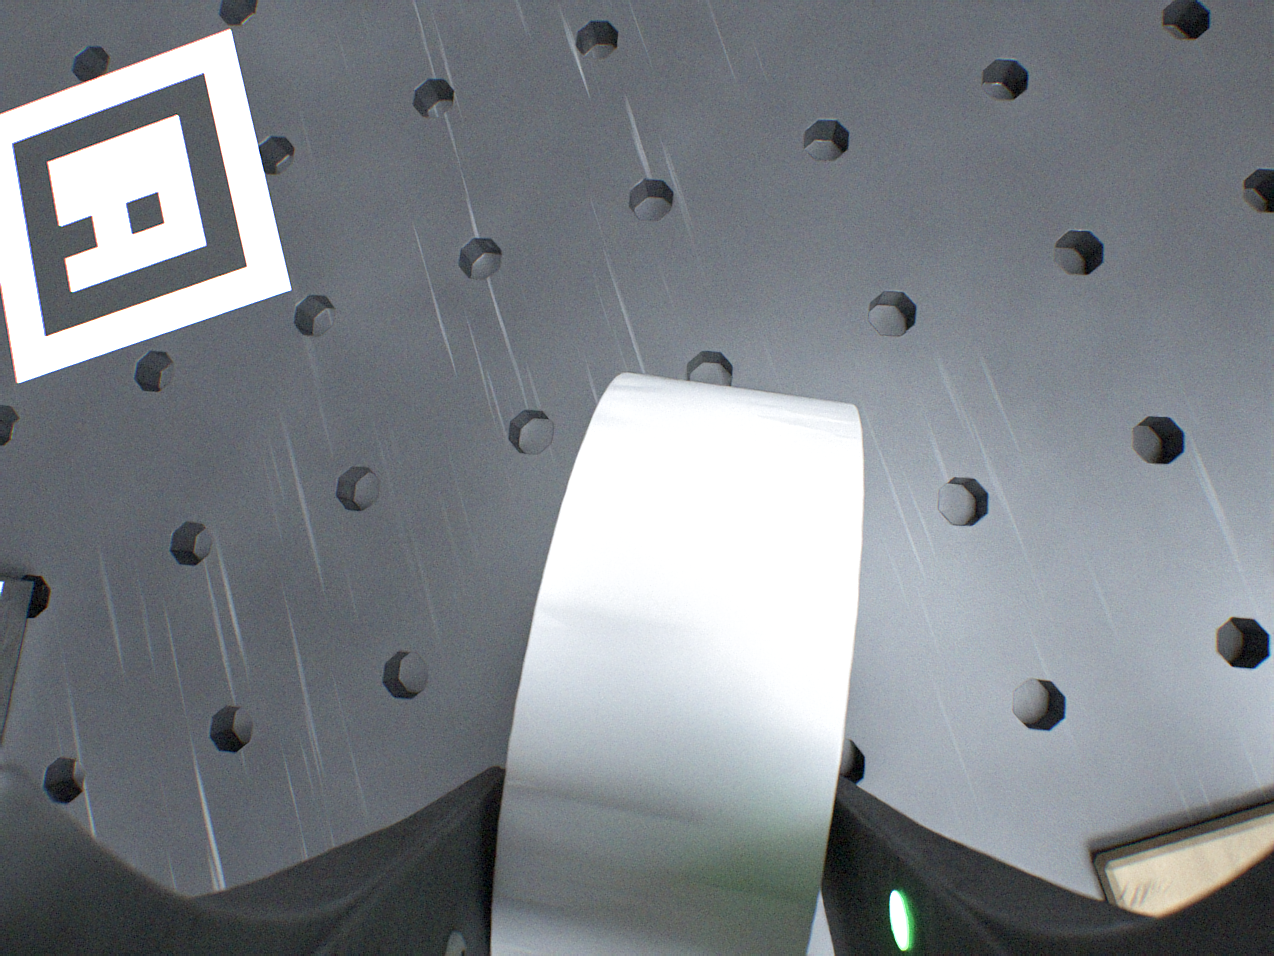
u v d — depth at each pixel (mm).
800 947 117
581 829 119
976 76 248
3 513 263
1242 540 222
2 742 253
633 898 120
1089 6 247
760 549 126
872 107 250
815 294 244
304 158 269
